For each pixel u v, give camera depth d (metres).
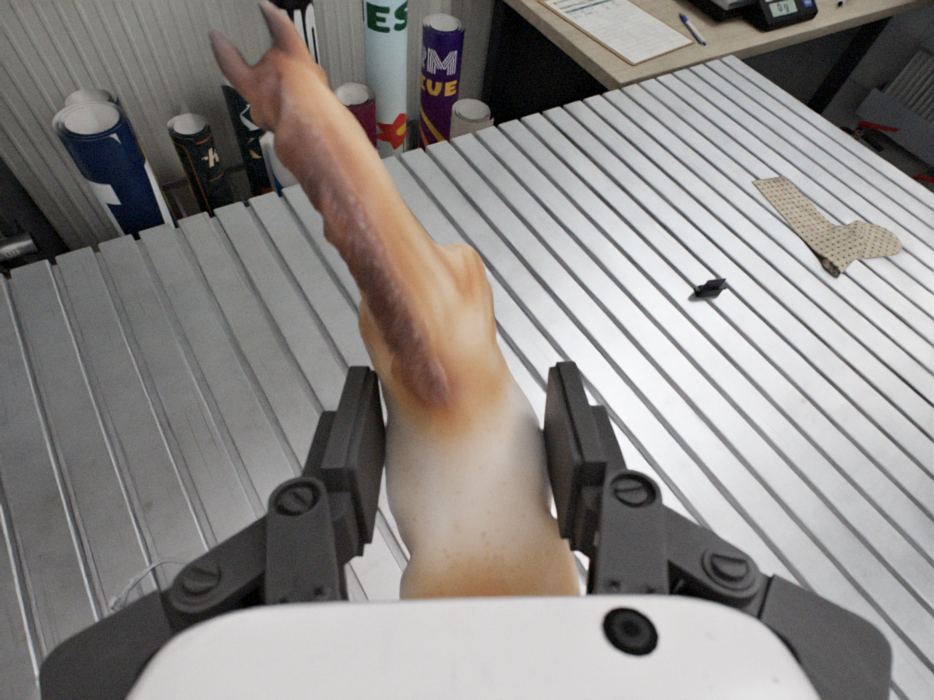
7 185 1.085
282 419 0.543
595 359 0.629
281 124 0.105
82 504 0.478
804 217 0.817
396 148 1.308
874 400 0.644
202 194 1.136
